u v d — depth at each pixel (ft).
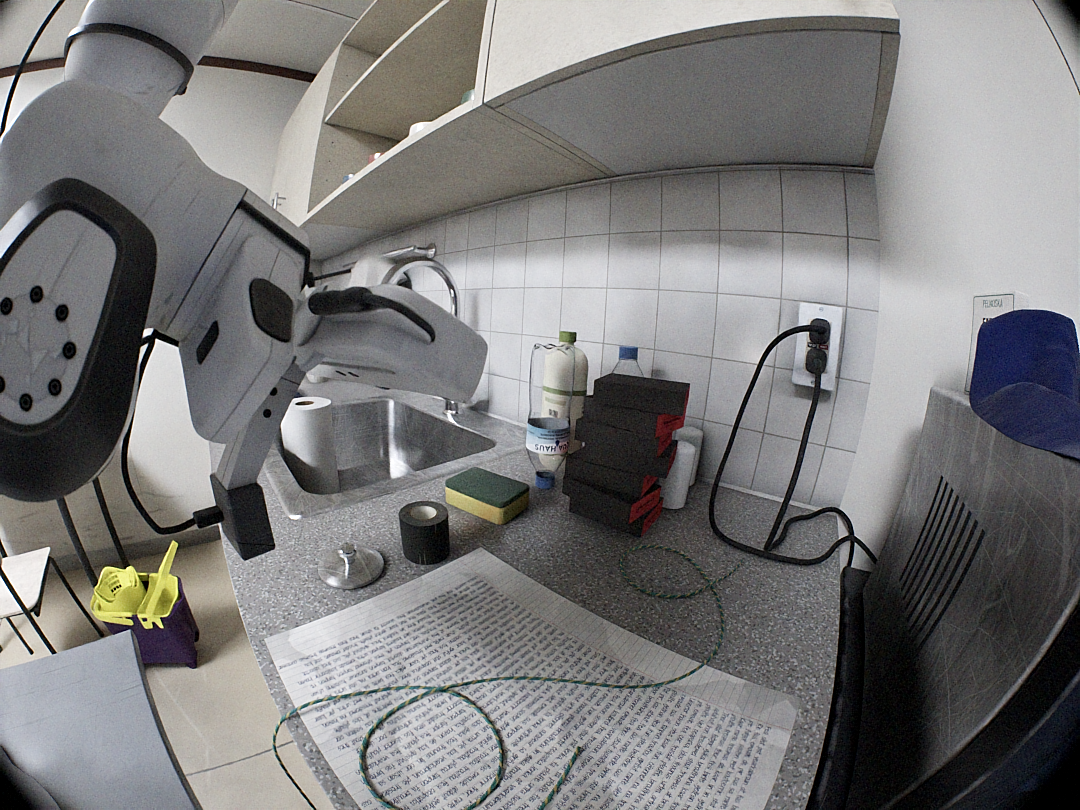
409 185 2.200
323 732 0.449
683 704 0.584
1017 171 0.443
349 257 4.565
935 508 0.592
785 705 0.507
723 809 0.301
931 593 0.450
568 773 0.439
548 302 2.395
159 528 0.401
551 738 0.524
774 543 1.139
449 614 0.883
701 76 0.862
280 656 0.608
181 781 0.164
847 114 0.764
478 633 0.824
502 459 2.038
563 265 2.281
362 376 0.725
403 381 0.651
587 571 1.112
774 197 1.395
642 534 1.318
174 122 2.865
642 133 1.363
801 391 1.447
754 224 1.490
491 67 1.151
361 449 3.048
